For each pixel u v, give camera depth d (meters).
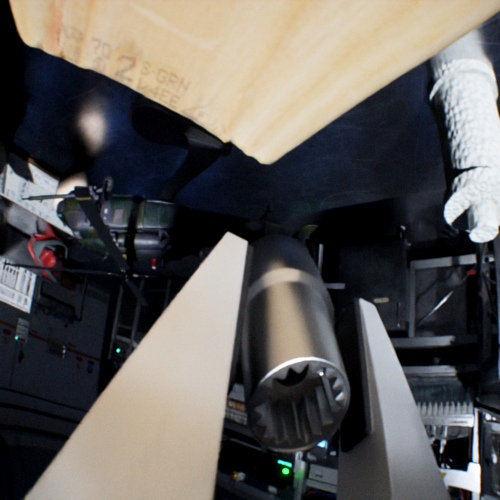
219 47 0.060
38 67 0.181
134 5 0.050
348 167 0.243
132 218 0.199
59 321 6.262
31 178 0.347
